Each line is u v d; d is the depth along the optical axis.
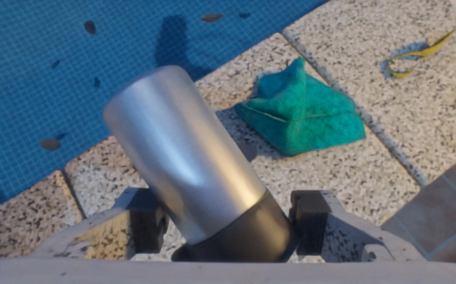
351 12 0.522
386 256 0.067
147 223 0.090
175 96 0.085
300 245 0.093
